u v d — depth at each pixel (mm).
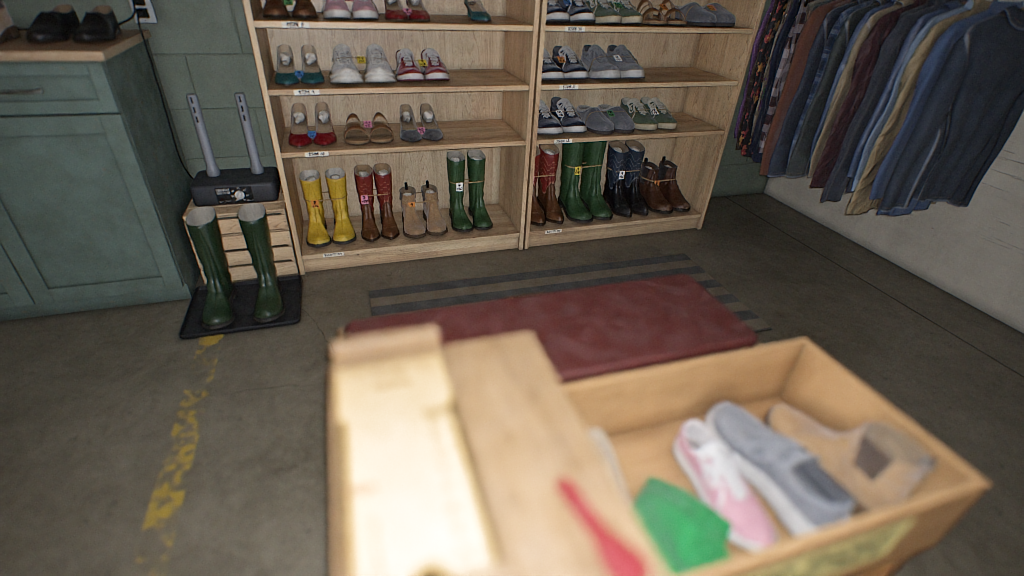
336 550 514
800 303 2142
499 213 2558
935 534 846
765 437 938
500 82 2043
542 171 2503
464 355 774
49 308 1837
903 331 2005
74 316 1851
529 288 2132
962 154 1850
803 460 865
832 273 2371
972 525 1300
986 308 2139
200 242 1786
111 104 1527
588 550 525
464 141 2098
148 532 1188
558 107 2320
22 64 1417
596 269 2291
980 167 1932
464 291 2091
